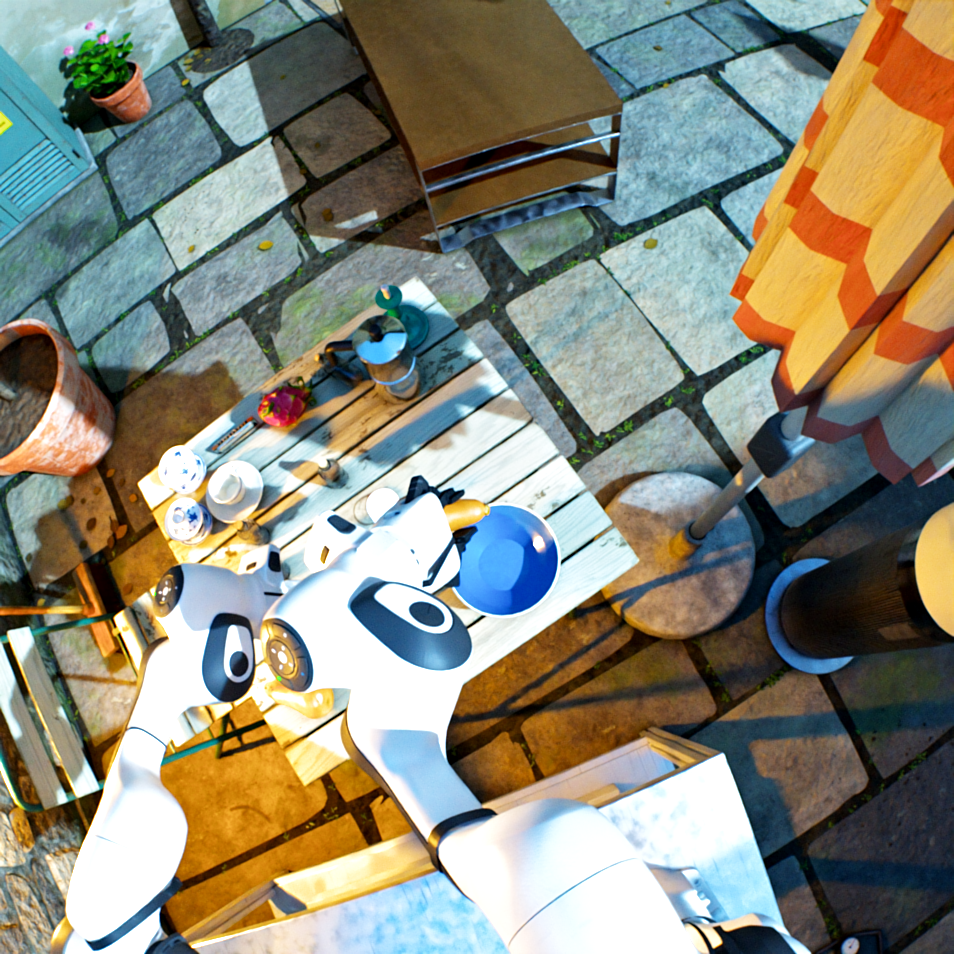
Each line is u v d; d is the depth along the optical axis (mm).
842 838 1567
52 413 1797
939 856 1483
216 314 2187
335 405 1257
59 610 1893
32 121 2059
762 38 1873
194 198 2292
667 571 1698
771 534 1715
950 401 396
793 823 1607
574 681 1793
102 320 2305
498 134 1560
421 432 1213
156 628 1576
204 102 2371
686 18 1950
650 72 1955
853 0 1799
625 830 1021
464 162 1878
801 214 409
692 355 1818
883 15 273
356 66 2225
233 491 1272
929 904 1470
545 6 1589
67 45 2132
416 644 553
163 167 2357
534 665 1821
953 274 301
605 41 2010
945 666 1549
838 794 1587
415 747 608
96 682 2115
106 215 2388
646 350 1851
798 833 1600
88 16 2057
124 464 2191
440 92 1617
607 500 1828
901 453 485
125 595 2127
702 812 996
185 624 810
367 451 1231
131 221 2350
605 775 1601
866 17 294
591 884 389
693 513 1705
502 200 1833
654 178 1905
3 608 1708
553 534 1083
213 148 2313
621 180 1929
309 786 1917
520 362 1931
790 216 444
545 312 1932
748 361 1780
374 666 559
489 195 1845
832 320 431
